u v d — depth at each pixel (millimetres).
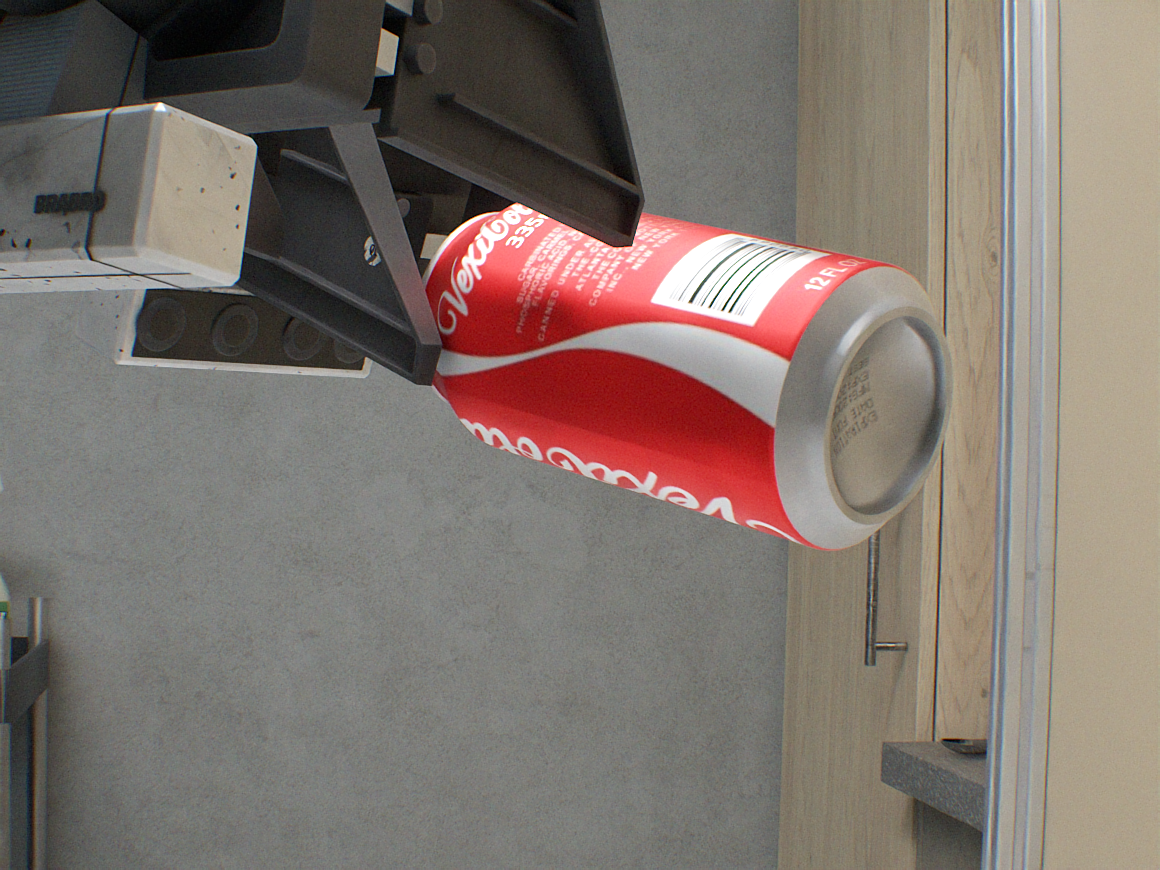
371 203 483
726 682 2656
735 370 423
